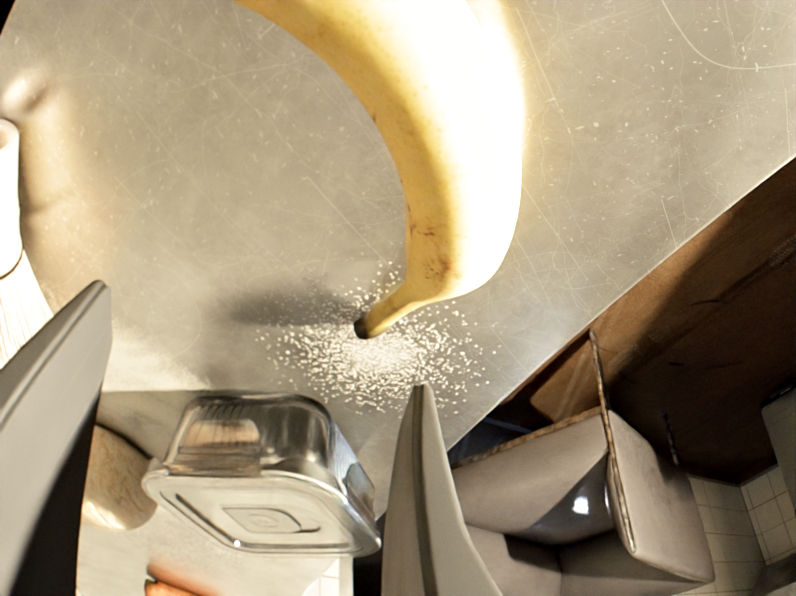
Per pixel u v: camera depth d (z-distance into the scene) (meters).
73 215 0.090
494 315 0.218
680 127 0.176
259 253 0.148
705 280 1.591
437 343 0.219
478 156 0.126
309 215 0.147
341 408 0.229
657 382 1.950
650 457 1.588
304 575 0.393
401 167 0.122
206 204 0.123
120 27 0.065
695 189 0.200
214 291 0.148
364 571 2.726
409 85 0.102
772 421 2.234
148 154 0.098
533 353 0.246
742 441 2.593
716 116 0.177
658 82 0.160
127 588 0.327
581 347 1.659
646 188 0.193
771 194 1.398
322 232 0.154
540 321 0.230
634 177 0.187
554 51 0.140
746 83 0.169
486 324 0.220
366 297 0.184
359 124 0.132
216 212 0.127
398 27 0.091
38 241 0.083
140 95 0.084
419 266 0.154
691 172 0.193
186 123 0.100
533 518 1.429
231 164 0.119
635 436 1.534
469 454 1.963
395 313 0.178
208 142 0.109
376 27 0.089
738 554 2.479
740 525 2.654
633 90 0.159
